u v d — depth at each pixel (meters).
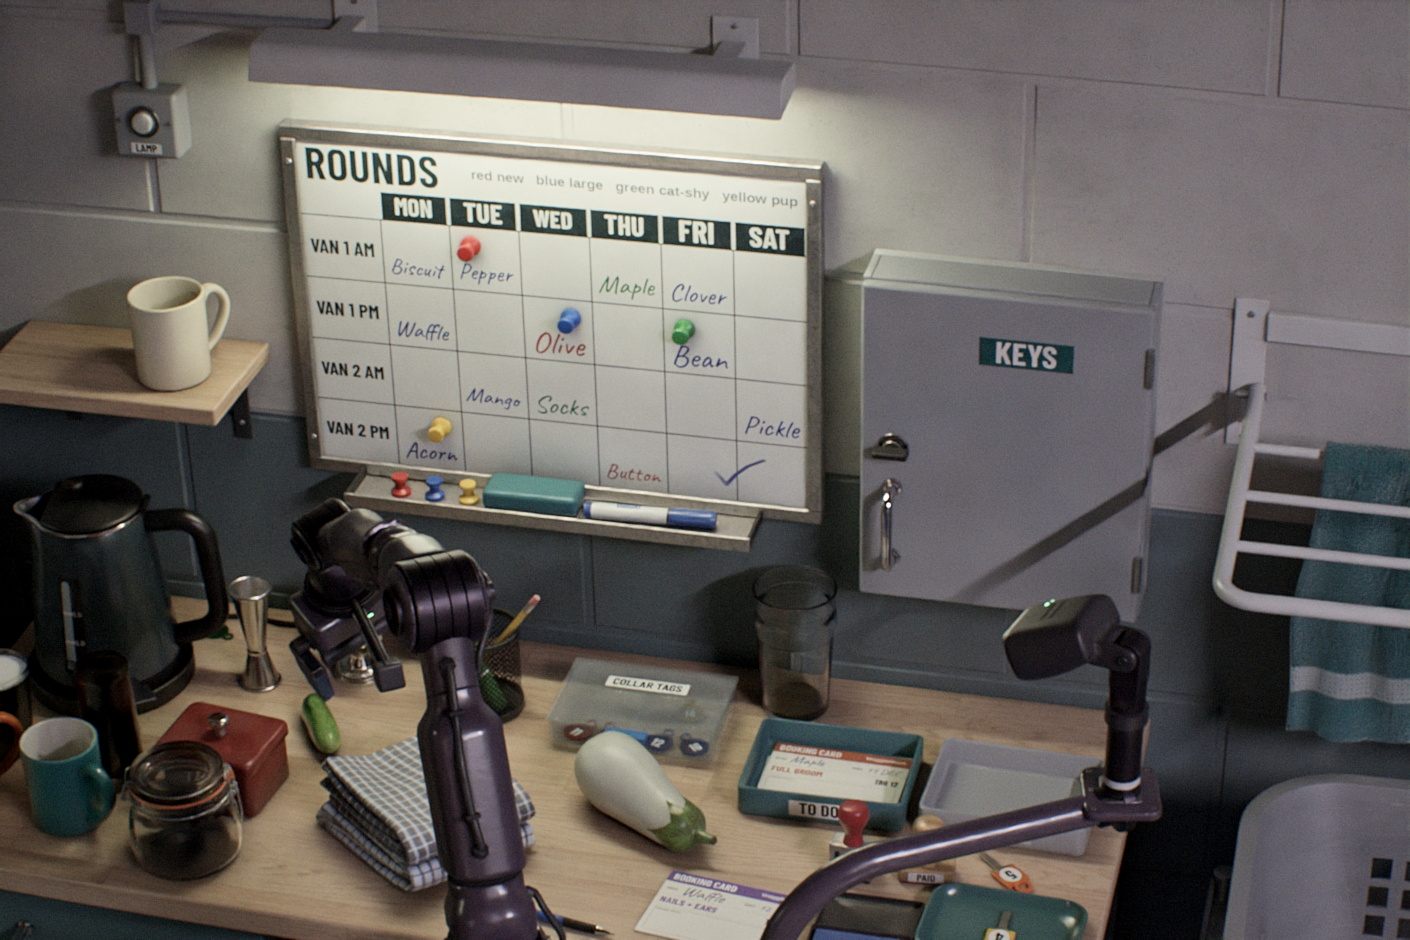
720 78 2.705
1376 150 2.692
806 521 3.025
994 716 3.061
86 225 3.083
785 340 2.931
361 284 3.019
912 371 2.841
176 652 3.126
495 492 3.042
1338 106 2.683
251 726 2.953
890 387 2.855
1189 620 2.996
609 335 2.978
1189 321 2.828
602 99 2.733
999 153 2.790
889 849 2.224
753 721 3.063
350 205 2.976
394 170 2.943
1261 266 2.780
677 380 2.985
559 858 2.866
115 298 3.121
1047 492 2.871
